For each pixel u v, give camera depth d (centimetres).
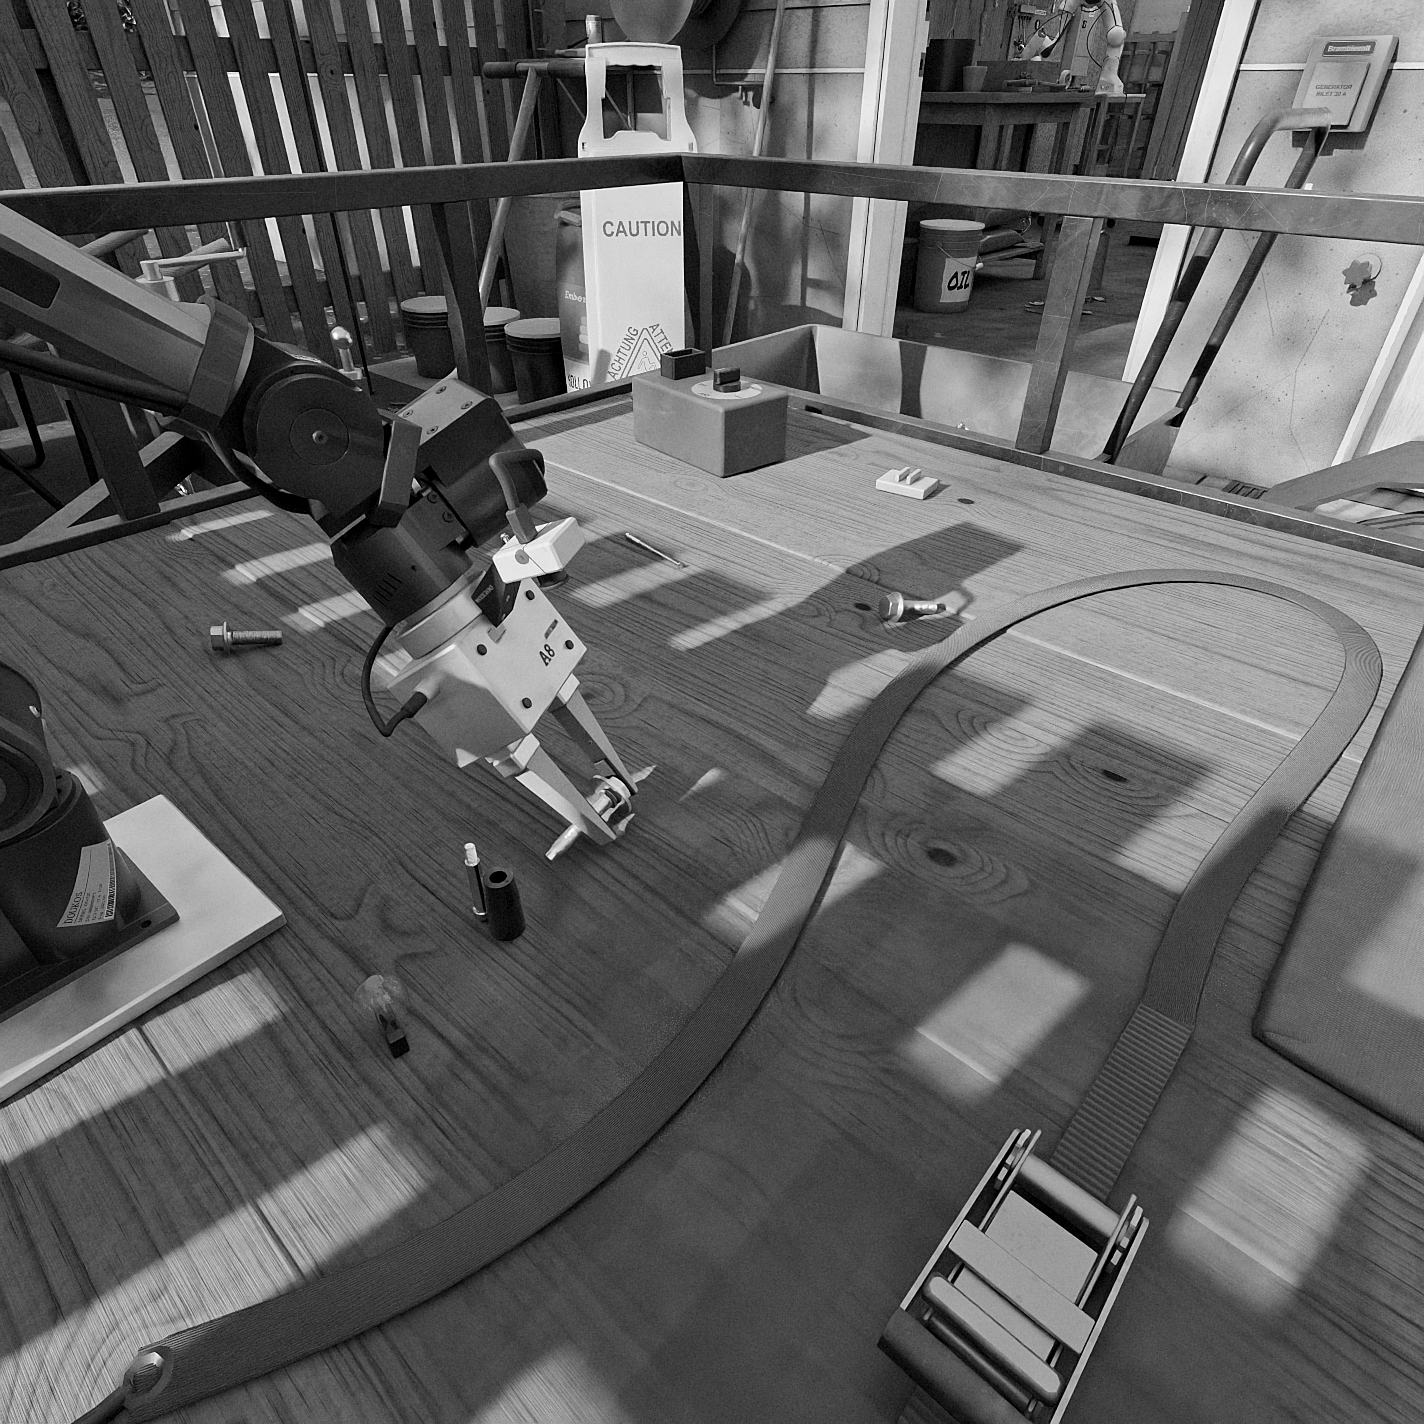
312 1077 41.2
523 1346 32.5
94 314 33.5
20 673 42.5
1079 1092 40.7
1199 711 66.2
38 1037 41.4
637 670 70.0
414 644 47.0
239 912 47.7
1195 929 48.0
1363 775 59.3
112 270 34.5
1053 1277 32.0
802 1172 37.9
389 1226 35.9
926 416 179.9
